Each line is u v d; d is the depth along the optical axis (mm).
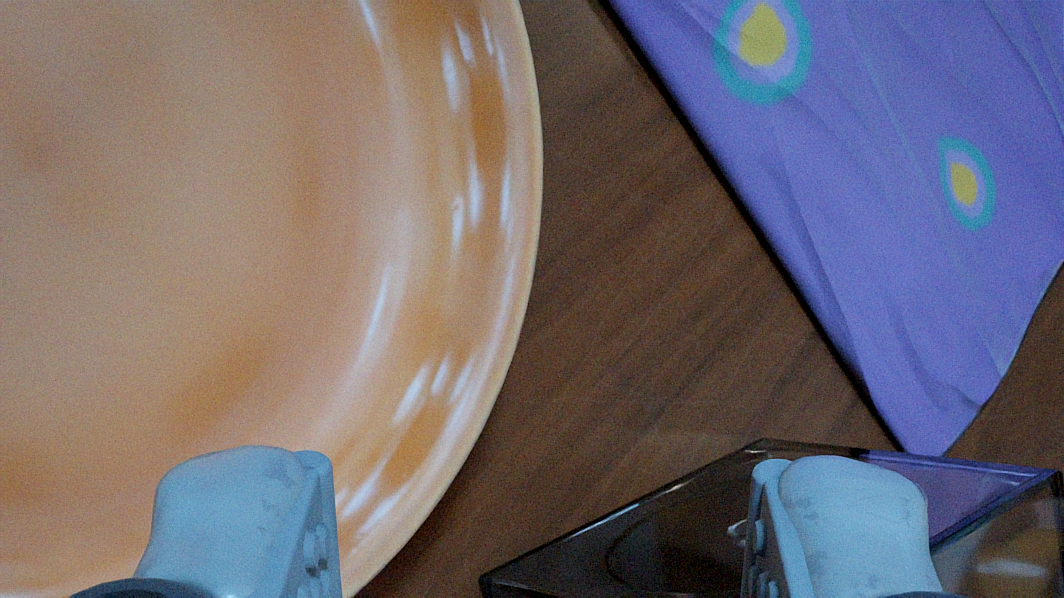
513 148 254
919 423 358
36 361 227
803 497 119
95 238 229
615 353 307
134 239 233
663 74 300
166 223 236
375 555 247
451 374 257
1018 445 391
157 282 237
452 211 260
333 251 257
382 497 251
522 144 253
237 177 243
